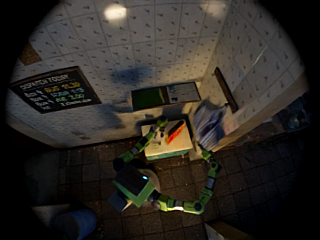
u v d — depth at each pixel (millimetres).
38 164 2217
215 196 2070
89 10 625
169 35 855
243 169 2241
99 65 965
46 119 1440
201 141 1471
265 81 615
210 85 1189
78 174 2179
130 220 1918
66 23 650
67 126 1680
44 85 991
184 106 1767
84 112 1475
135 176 871
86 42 785
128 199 1028
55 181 2113
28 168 2174
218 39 935
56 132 1770
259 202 2007
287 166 2242
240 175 2200
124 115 1699
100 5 617
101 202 2012
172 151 1676
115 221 1905
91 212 1868
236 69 815
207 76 1215
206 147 1408
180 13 732
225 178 2183
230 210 1974
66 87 1071
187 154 2053
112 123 1838
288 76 486
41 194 2005
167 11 712
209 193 916
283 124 1828
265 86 621
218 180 2171
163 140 1711
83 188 2089
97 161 2279
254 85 693
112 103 1423
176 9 708
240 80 798
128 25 749
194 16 759
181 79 1276
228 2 692
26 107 1177
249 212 1949
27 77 885
